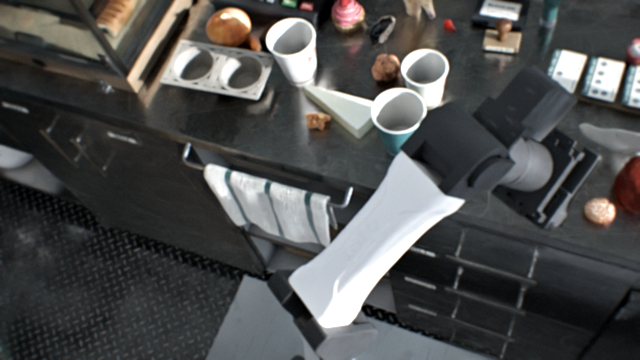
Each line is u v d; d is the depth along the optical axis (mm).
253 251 1868
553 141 713
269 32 1215
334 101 1215
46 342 2105
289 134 1234
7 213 2369
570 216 1072
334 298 636
